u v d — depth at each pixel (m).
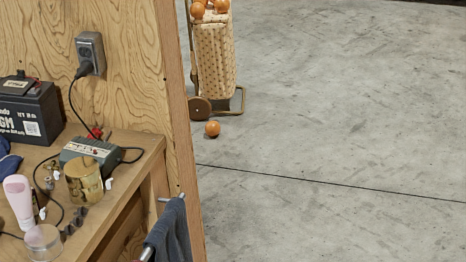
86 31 2.019
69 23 2.031
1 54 2.162
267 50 4.354
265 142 3.651
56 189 1.961
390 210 3.204
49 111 2.092
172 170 2.188
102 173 1.964
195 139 3.710
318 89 3.991
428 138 3.587
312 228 3.151
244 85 4.072
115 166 2.012
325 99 3.912
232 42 3.778
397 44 4.311
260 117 3.822
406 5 4.689
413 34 4.392
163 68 2.017
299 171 3.457
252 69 4.198
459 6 4.635
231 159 3.563
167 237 2.068
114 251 2.035
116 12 1.966
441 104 3.805
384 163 3.460
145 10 1.936
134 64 2.035
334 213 3.215
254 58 4.292
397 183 3.341
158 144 2.093
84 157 1.917
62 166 2.012
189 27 3.617
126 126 2.156
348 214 3.204
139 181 2.011
